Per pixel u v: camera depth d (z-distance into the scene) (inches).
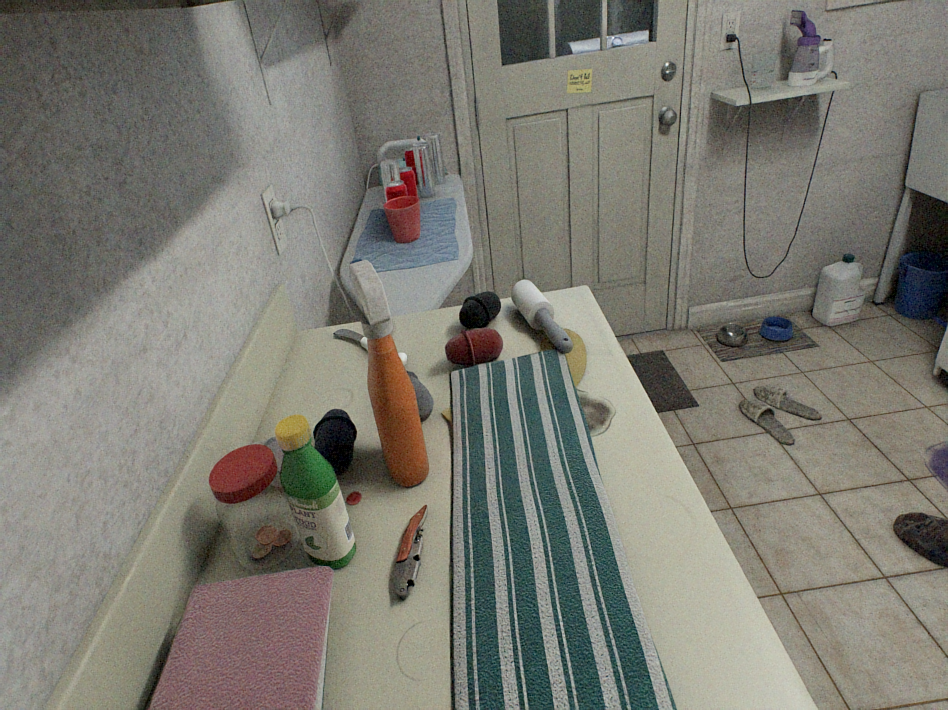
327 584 21.91
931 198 98.80
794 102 89.26
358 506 27.95
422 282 52.65
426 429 32.26
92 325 21.49
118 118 24.84
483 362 37.30
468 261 56.50
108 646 19.27
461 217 66.54
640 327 106.86
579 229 96.67
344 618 22.88
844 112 90.60
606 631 20.57
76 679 17.76
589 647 20.20
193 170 31.42
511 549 24.16
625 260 100.31
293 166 51.22
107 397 21.86
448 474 28.99
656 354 101.13
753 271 102.91
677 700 18.73
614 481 27.11
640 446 28.85
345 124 79.76
